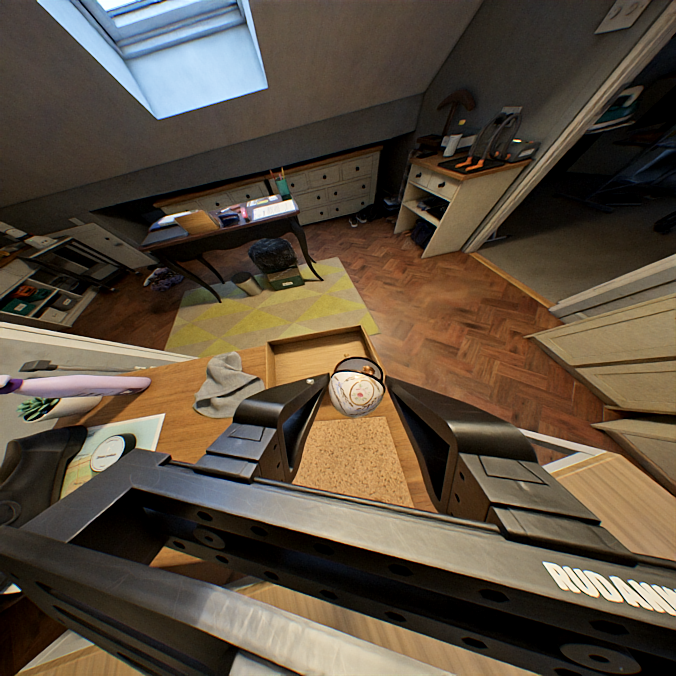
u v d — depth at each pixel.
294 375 0.381
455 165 1.135
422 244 1.752
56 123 1.115
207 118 1.300
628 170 1.913
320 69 1.144
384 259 1.808
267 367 0.362
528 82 0.933
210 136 1.456
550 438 0.366
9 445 0.318
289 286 1.746
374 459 0.277
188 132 1.377
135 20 0.975
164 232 1.147
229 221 1.074
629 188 1.819
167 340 1.636
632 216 1.581
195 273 2.279
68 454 0.347
